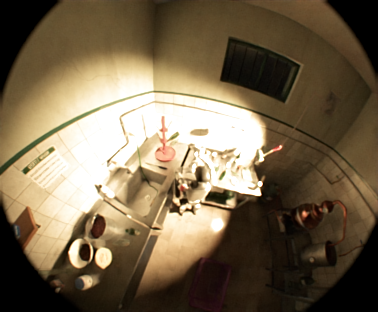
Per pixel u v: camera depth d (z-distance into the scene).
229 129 1.245
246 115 1.064
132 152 1.113
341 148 0.640
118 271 0.320
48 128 0.238
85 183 0.527
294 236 0.672
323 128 0.740
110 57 0.452
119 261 0.380
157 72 0.995
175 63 0.893
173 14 0.528
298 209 0.828
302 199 1.183
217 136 1.361
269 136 1.122
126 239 0.526
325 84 0.474
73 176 0.424
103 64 0.432
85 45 0.252
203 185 0.759
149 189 1.221
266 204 1.676
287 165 1.293
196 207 1.266
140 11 0.394
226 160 1.443
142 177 1.273
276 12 0.294
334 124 0.628
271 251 0.848
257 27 0.462
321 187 0.875
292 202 1.394
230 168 1.323
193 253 0.998
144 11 0.421
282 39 0.444
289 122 0.919
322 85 0.500
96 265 0.288
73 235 0.339
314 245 0.405
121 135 0.868
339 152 0.669
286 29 0.364
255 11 0.362
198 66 0.871
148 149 1.383
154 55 0.860
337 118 0.568
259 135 1.163
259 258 0.880
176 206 1.568
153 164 1.168
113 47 0.426
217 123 1.241
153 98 1.225
